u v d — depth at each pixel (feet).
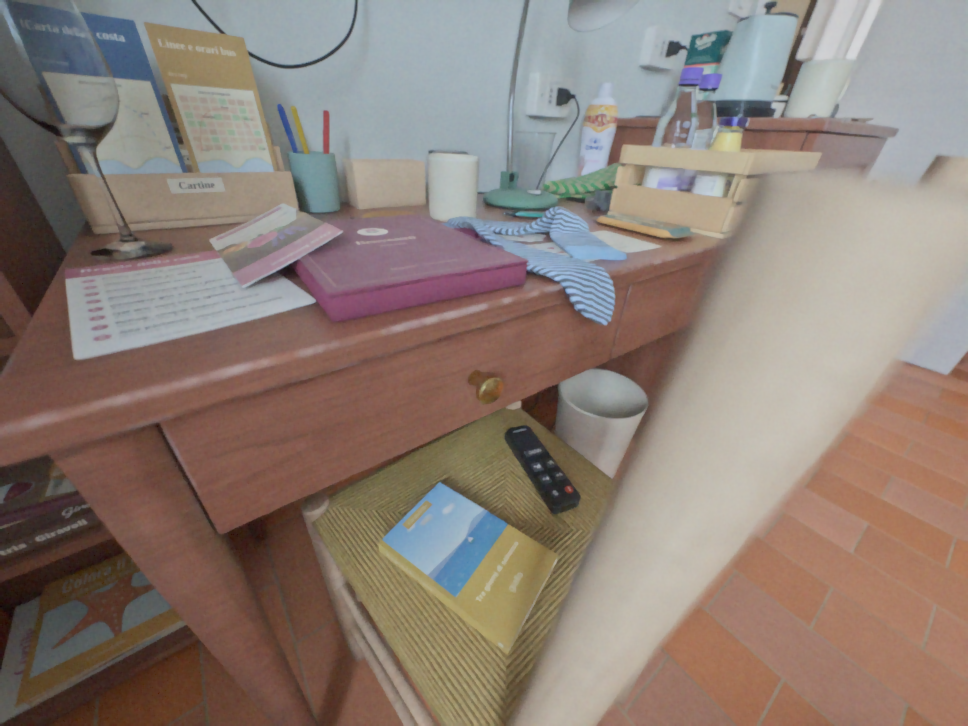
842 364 0.172
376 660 1.995
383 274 1.015
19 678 2.013
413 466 1.840
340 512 1.607
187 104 1.589
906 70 5.185
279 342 0.843
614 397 3.771
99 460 0.726
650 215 2.145
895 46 5.202
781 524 3.371
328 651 2.427
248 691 1.328
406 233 1.414
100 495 0.755
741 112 2.761
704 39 3.026
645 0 3.120
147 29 1.465
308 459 1.013
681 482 0.240
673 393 0.236
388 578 1.381
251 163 1.774
